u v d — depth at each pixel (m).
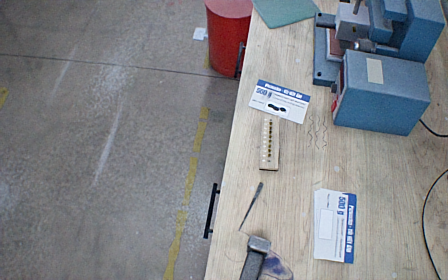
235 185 0.838
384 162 0.855
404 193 0.812
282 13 1.115
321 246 0.757
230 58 1.897
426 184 0.821
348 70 0.807
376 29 0.843
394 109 0.809
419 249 0.743
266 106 0.943
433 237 0.755
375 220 0.783
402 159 0.857
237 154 0.877
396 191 0.816
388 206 0.798
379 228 0.774
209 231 0.879
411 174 0.836
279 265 0.744
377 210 0.795
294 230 0.781
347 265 0.737
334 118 0.899
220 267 0.746
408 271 0.721
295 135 0.899
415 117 0.815
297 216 0.796
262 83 0.981
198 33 1.999
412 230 0.766
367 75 0.799
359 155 0.867
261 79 0.989
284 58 1.025
